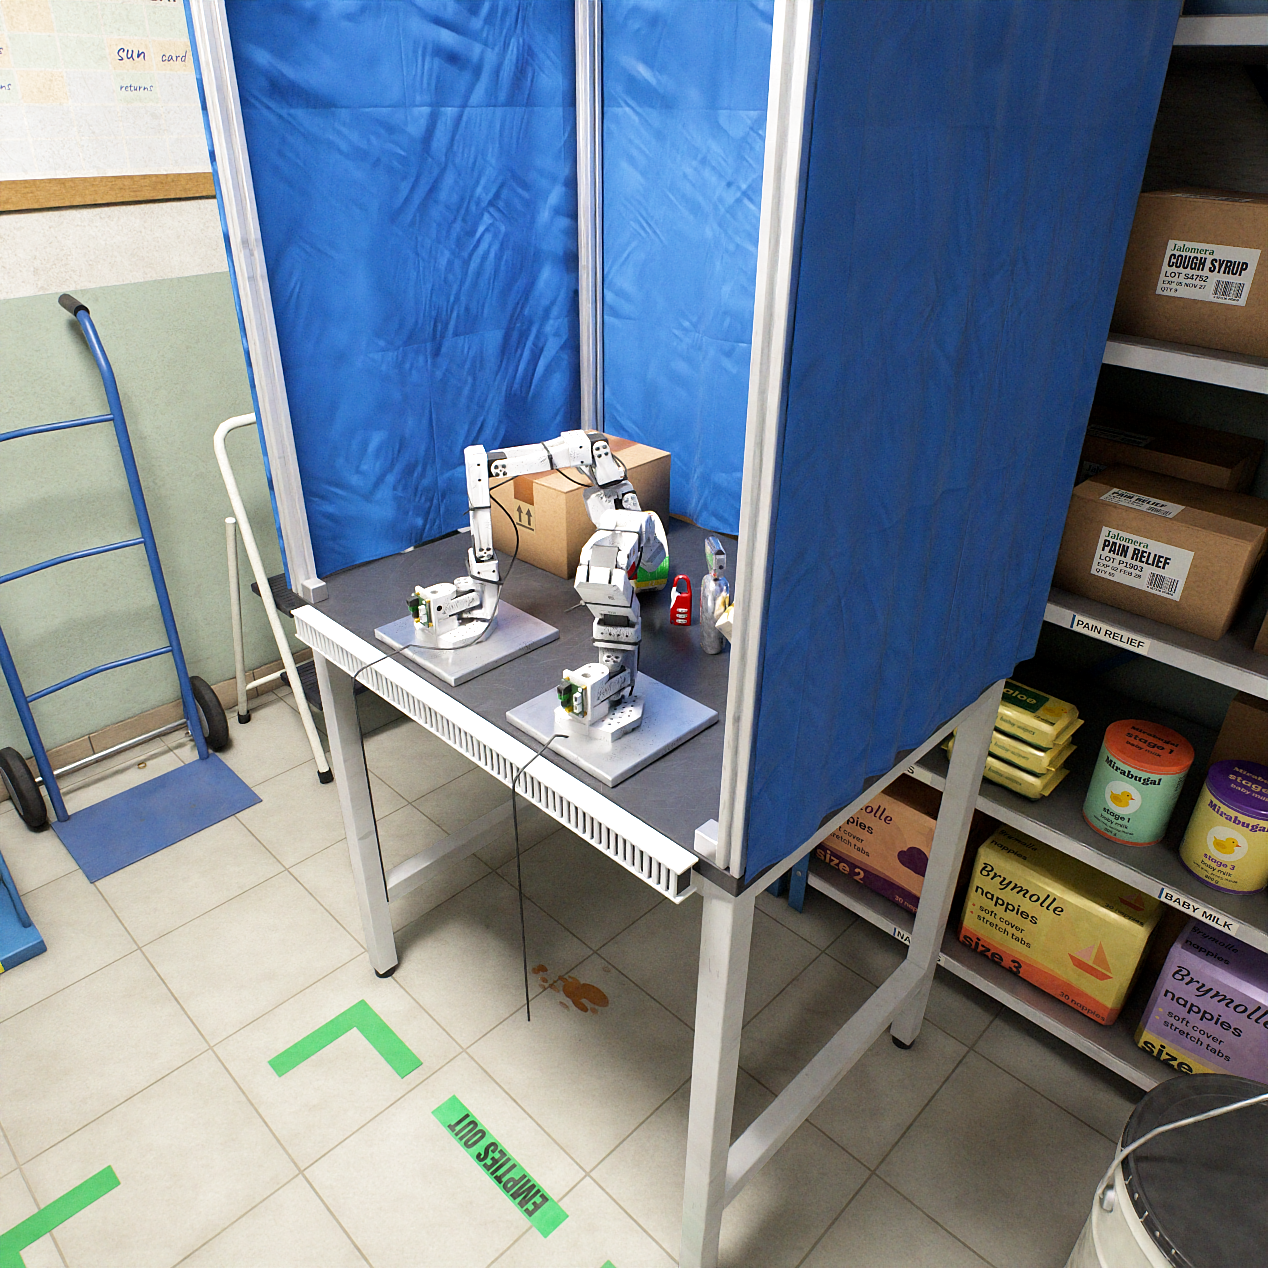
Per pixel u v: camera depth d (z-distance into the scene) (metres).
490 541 1.271
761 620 0.804
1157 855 1.483
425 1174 1.537
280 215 1.274
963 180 0.778
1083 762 1.691
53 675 2.323
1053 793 1.615
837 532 0.819
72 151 1.957
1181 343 1.205
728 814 0.924
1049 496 1.152
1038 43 0.776
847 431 0.774
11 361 2.024
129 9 1.937
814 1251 1.438
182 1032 1.764
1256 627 1.342
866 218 0.689
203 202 2.188
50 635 2.284
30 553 2.188
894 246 0.733
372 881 1.758
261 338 1.274
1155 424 1.611
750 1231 1.464
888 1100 1.660
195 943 1.951
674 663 1.306
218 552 2.520
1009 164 0.819
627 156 1.547
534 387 1.708
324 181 1.306
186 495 2.404
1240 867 1.381
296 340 1.354
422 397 1.540
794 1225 1.472
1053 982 1.687
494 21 1.393
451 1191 1.513
